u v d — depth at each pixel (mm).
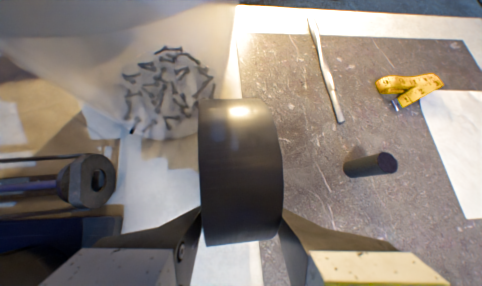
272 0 1406
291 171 216
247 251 187
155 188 196
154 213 188
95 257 59
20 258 130
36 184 155
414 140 250
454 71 304
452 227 216
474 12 1679
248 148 90
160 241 69
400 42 312
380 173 179
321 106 251
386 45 305
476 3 1731
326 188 214
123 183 194
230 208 88
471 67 312
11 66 222
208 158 86
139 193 193
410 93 260
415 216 215
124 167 200
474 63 316
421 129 257
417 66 297
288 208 202
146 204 190
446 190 231
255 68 259
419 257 201
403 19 338
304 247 64
